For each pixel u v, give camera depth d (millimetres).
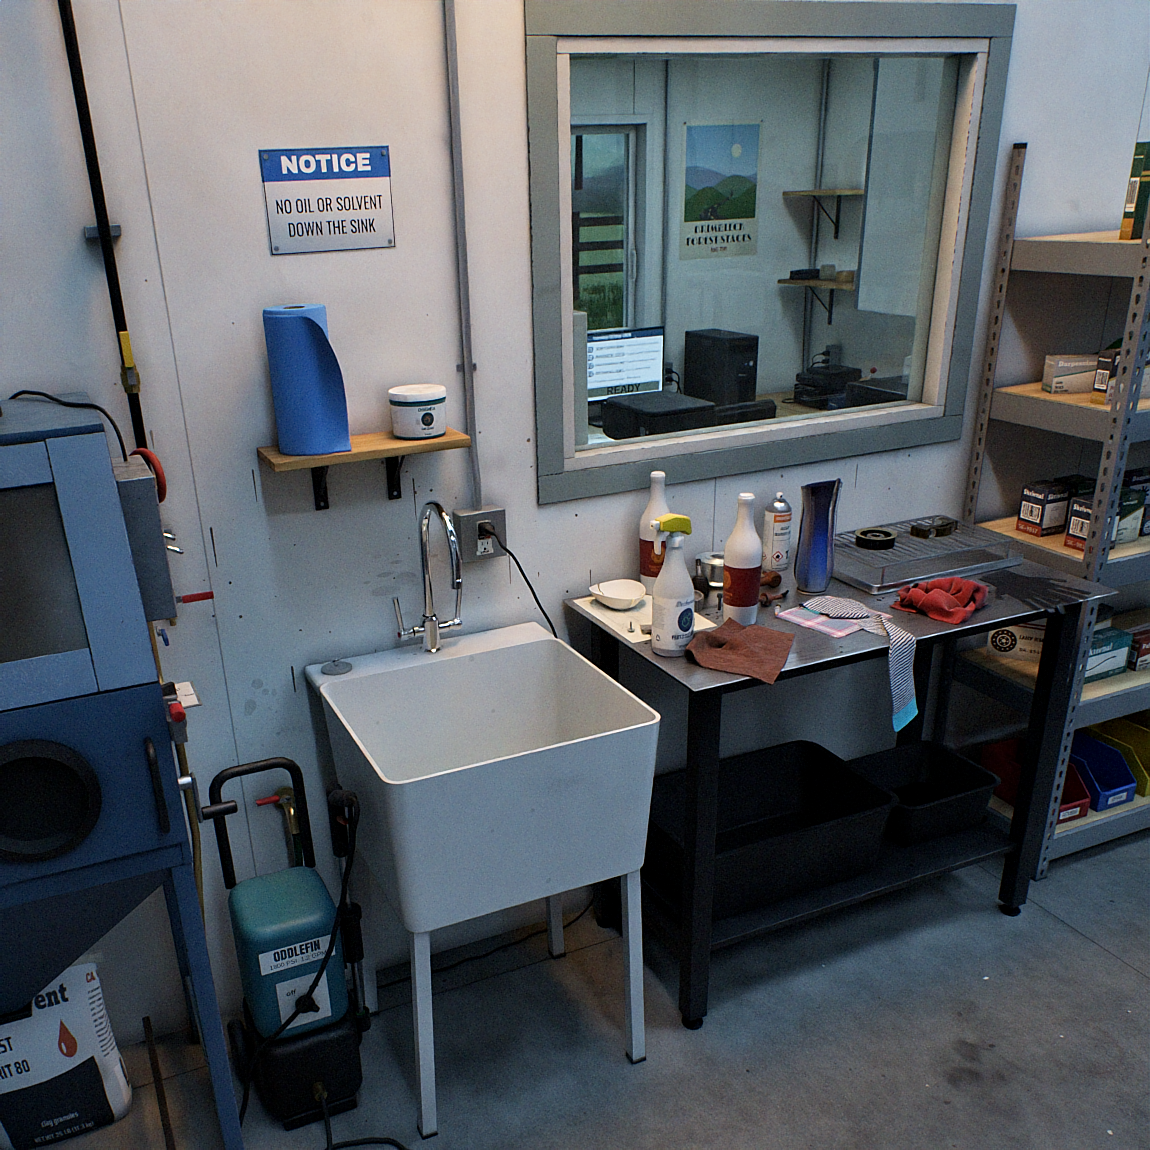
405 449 2169
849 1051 2488
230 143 1996
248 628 2344
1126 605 3445
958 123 2612
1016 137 2653
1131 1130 2254
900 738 3155
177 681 2325
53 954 1927
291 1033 2264
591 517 2575
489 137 2171
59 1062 2274
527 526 2517
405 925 2096
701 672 2202
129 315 2034
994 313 2795
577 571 2613
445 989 2737
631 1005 2408
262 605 2338
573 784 2083
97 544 1690
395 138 2103
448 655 2440
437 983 2758
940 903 2970
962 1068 2427
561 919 2785
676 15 2219
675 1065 2471
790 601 2543
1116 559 2715
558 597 2619
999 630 3118
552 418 2435
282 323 2021
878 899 2998
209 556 2255
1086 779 3136
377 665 2406
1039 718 2677
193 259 2042
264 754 2467
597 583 2648
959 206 2658
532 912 2946
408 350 2262
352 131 2069
